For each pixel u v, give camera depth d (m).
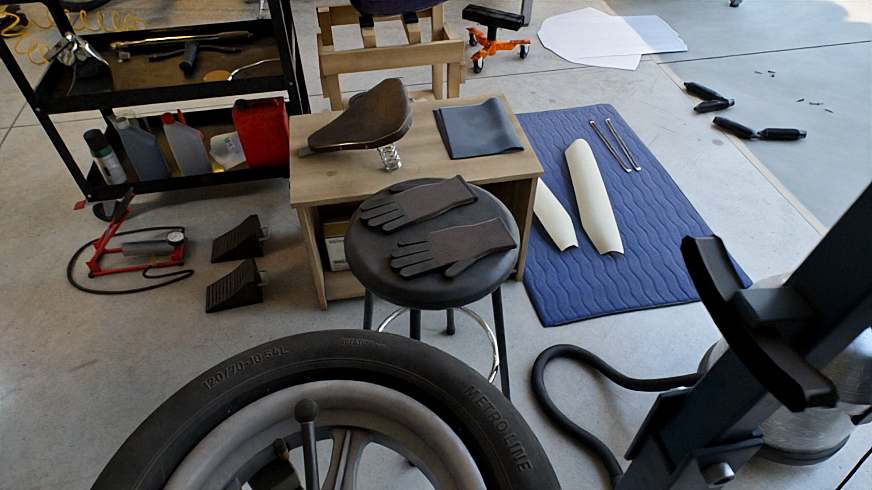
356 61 1.721
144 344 1.627
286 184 2.131
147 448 0.474
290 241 1.916
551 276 1.778
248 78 1.672
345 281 1.712
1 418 1.469
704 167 2.178
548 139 2.298
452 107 1.662
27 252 1.893
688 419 0.413
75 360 1.591
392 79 1.498
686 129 2.359
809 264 0.308
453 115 1.631
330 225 1.670
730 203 2.030
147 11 3.246
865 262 0.277
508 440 0.476
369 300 1.272
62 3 3.056
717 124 2.353
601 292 1.729
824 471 1.350
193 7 3.278
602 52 2.821
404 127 1.378
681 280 1.760
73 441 1.422
